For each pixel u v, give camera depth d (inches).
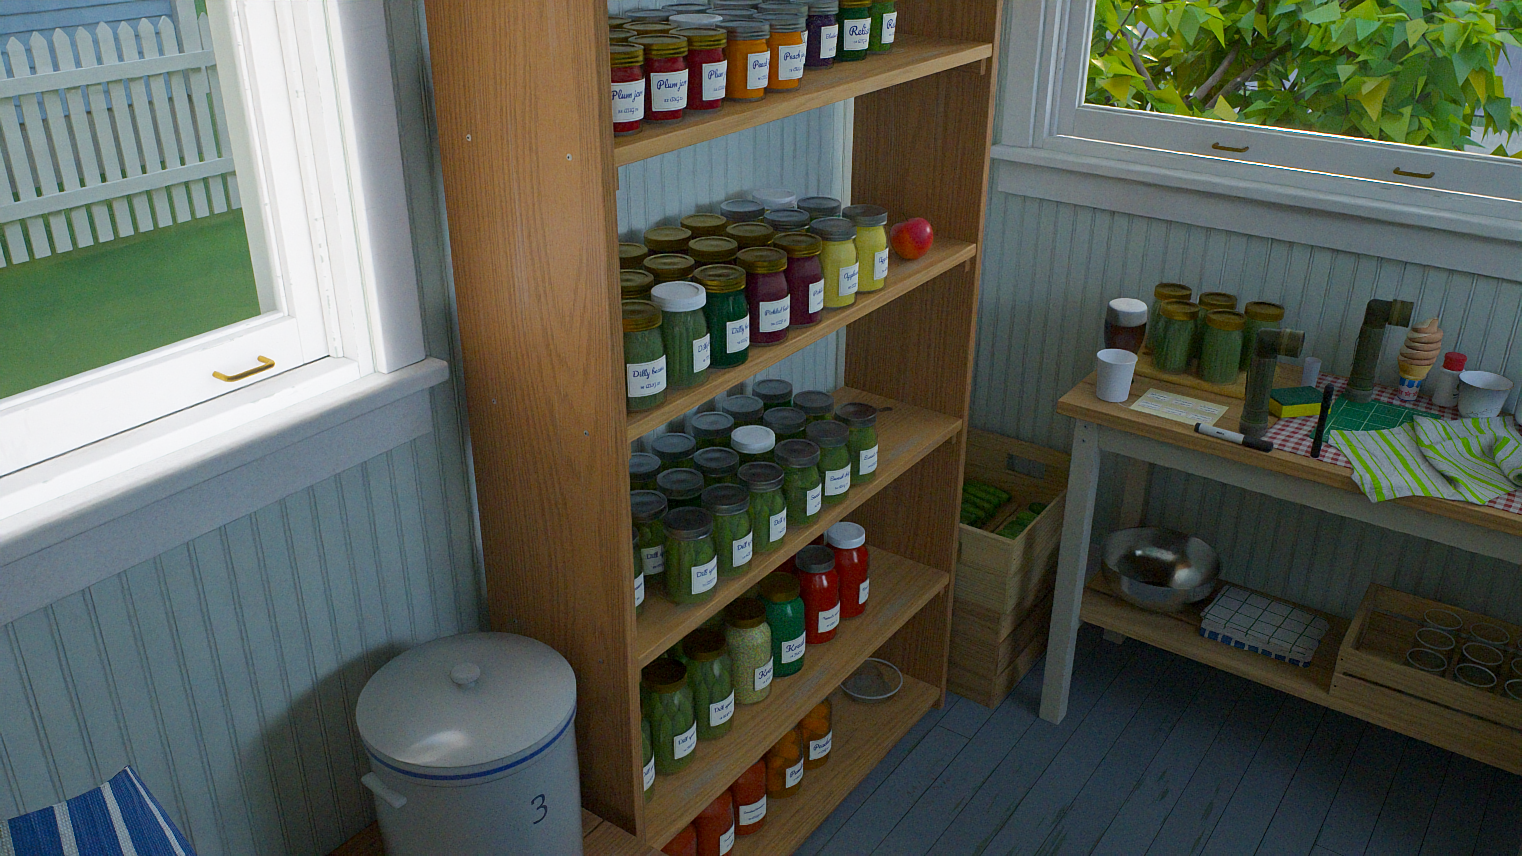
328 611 64.70
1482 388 88.48
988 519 115.03
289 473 59.73
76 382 53.24
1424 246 91.83
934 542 101.26
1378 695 90.81
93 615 54.05
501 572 71.03
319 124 57.39
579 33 53.60
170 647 57.58
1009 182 109.38
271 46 56.02
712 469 77.28
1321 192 94.89
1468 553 98.25
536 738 59.23
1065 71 105.53
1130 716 106.80
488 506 69.53
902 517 102.30
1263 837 94.07
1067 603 100.75
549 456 64.85
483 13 56.51
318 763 66.83
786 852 89.72
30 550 49.22
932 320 93.96
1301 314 99.34
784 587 87.12
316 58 55.97
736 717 85.01
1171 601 99.61
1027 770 100.67
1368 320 90.75
